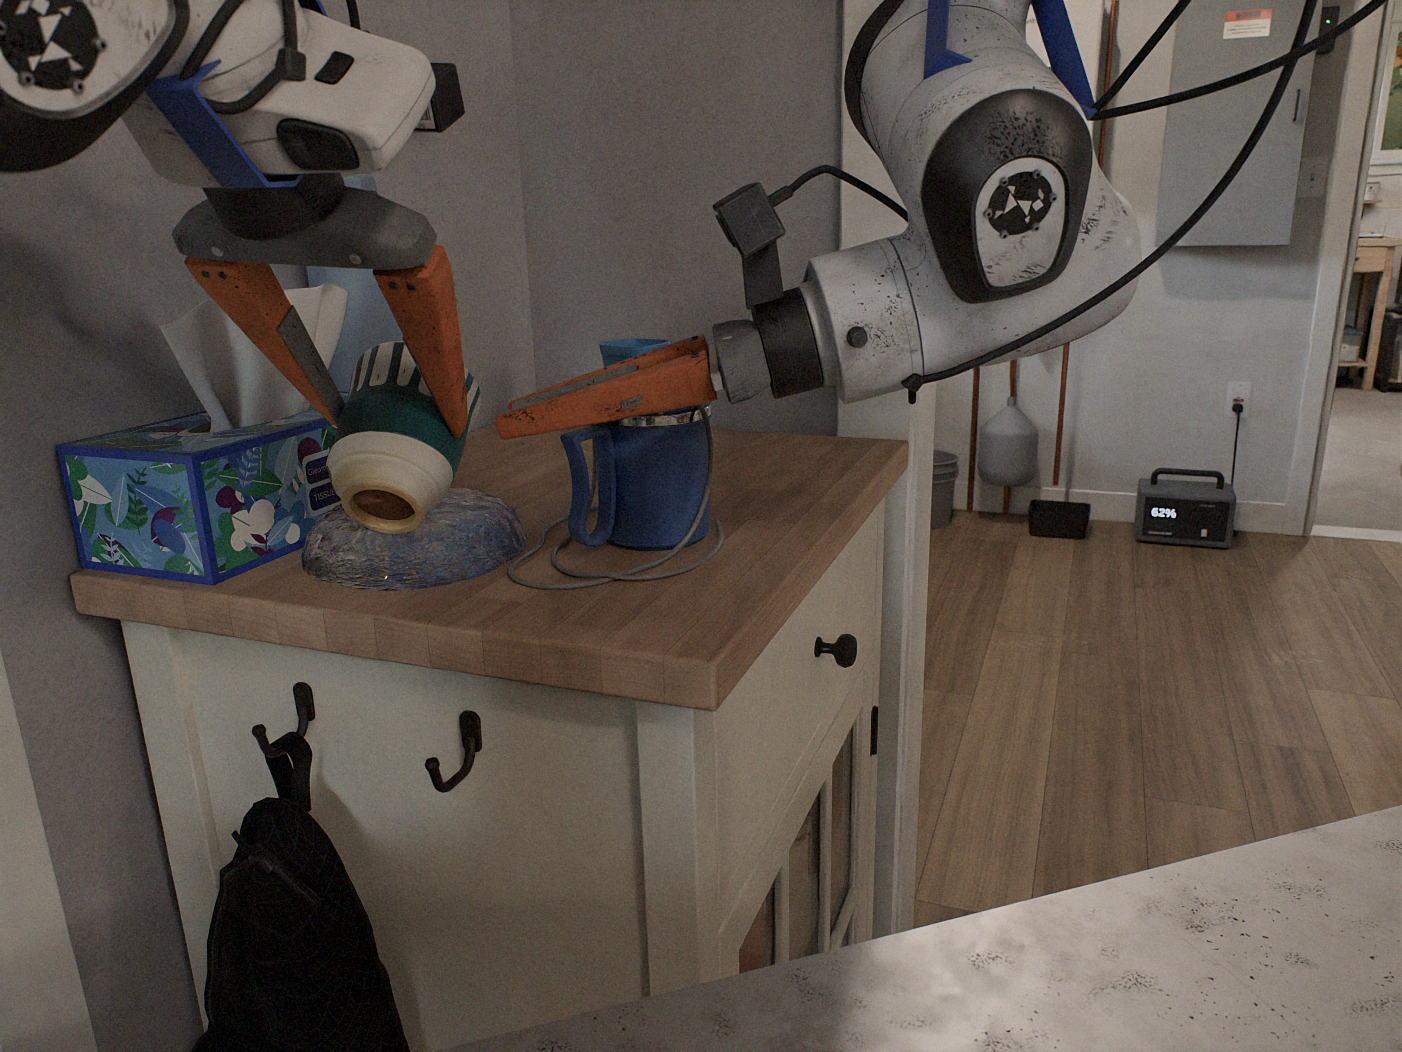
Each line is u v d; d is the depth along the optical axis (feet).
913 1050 1.489
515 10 3.848
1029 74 1.626
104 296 2.399
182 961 2.780
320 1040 2.249
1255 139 1.665
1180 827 6.134
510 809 2.166
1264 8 9.819
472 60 3.667
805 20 3.497
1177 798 6.432
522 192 4.046
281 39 1.377
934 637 8.920
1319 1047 1.477
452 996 2.394
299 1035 2.256
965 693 7.882
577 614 2.022
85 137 1.172
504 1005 2.341
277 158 1.418
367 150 1.391
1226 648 8.566
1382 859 1.893
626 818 2.063
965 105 1.610
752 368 1.839
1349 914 1.750
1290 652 8.462
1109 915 1.761
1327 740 7.077
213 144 1.371
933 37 1.714
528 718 2.080
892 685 4.015
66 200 2.292
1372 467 14.177
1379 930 1.710
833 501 2.762
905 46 1.796
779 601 2.139
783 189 1.962
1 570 2.225
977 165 1.613
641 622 1.975
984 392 12.196
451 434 2.016
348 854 2.384
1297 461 11.169
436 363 1.833
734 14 3.574
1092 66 10.186
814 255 3.710
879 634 3.626
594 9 3.742
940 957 1.672
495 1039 1.526
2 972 2.241
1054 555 10.929
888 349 1.877
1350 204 10.346
